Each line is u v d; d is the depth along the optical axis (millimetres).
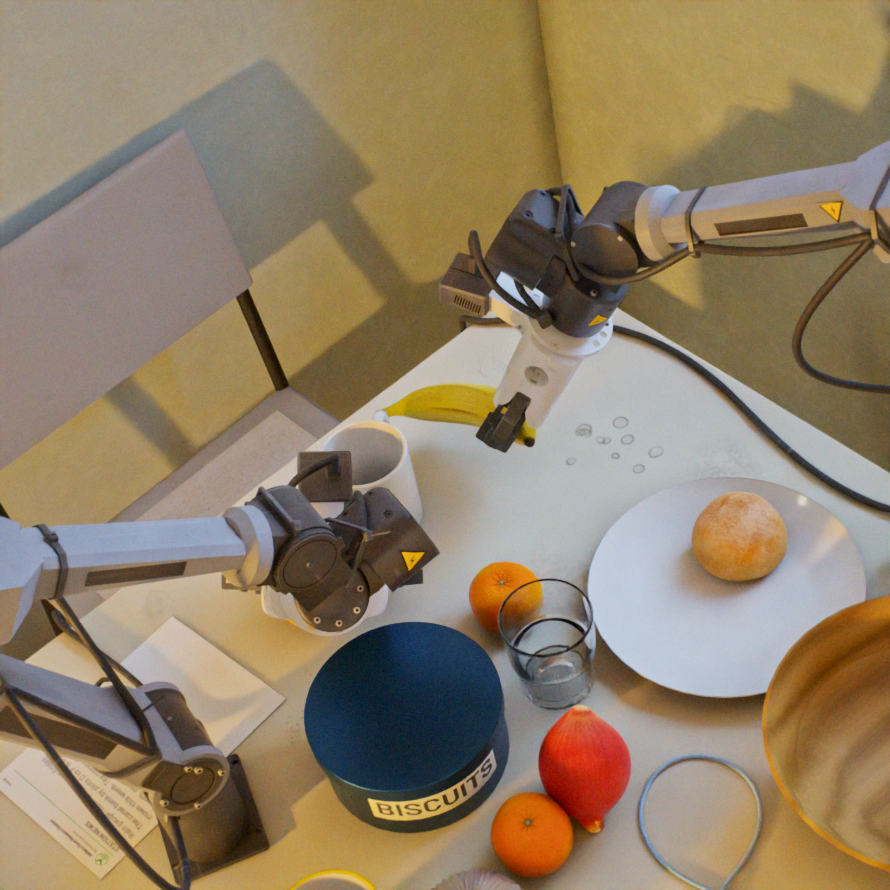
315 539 1162
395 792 1257
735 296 2204
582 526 1489
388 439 1494
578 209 1314
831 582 1395
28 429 1822
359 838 1318
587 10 2082
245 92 1926
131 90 1822
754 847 1261
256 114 1954
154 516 1966
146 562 1091
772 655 1362
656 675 1355
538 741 1351
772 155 1960
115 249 1812
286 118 1987
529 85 2233
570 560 1466
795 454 1495
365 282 2226
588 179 2323
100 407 2036
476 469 1552
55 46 1732
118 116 1829
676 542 1455
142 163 1797
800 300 2092
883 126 1777
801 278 2062
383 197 2164
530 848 1241
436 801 1281
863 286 1972
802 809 1193
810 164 1914
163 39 1815
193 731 1233
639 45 2039
